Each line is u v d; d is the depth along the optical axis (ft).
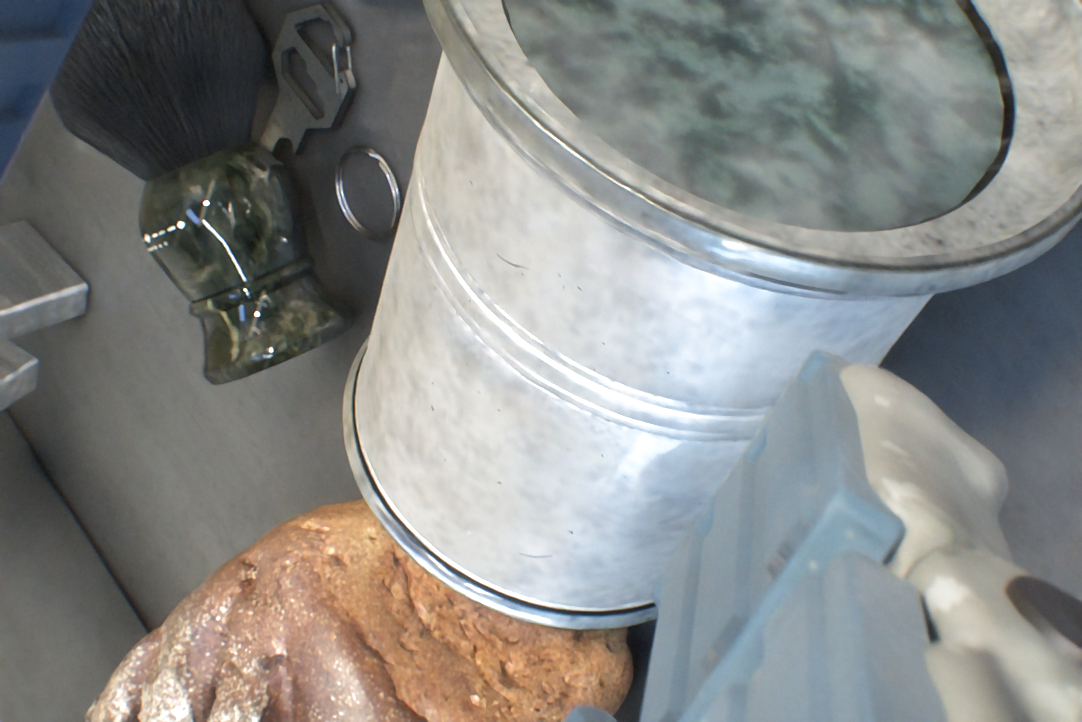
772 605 0.259
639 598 1.033
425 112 1.325
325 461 1.582
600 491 0.920
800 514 0.258
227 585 1.219
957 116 0.848
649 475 0.904
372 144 1.385
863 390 0.312
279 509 1.668
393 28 1.321
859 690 0.190
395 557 1.230
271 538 1.225
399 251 0.951
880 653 0.201
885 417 0.300
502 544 0.984
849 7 0.877
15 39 0.323
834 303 0.790
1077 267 0.962
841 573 0.225
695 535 0.344
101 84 1.338
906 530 0.257
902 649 0.206
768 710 0.210
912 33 0.879
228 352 1.393
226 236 1.369
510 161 0.793
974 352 1.029
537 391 0.874
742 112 0.803
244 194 1.371
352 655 1.155
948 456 0.301
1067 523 1.020
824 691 0.199
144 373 1.777
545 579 1.000
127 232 1.711
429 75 1.308
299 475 1.622
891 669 0.198
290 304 1.396
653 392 0.844
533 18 0.804
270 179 1.390
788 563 0.258
